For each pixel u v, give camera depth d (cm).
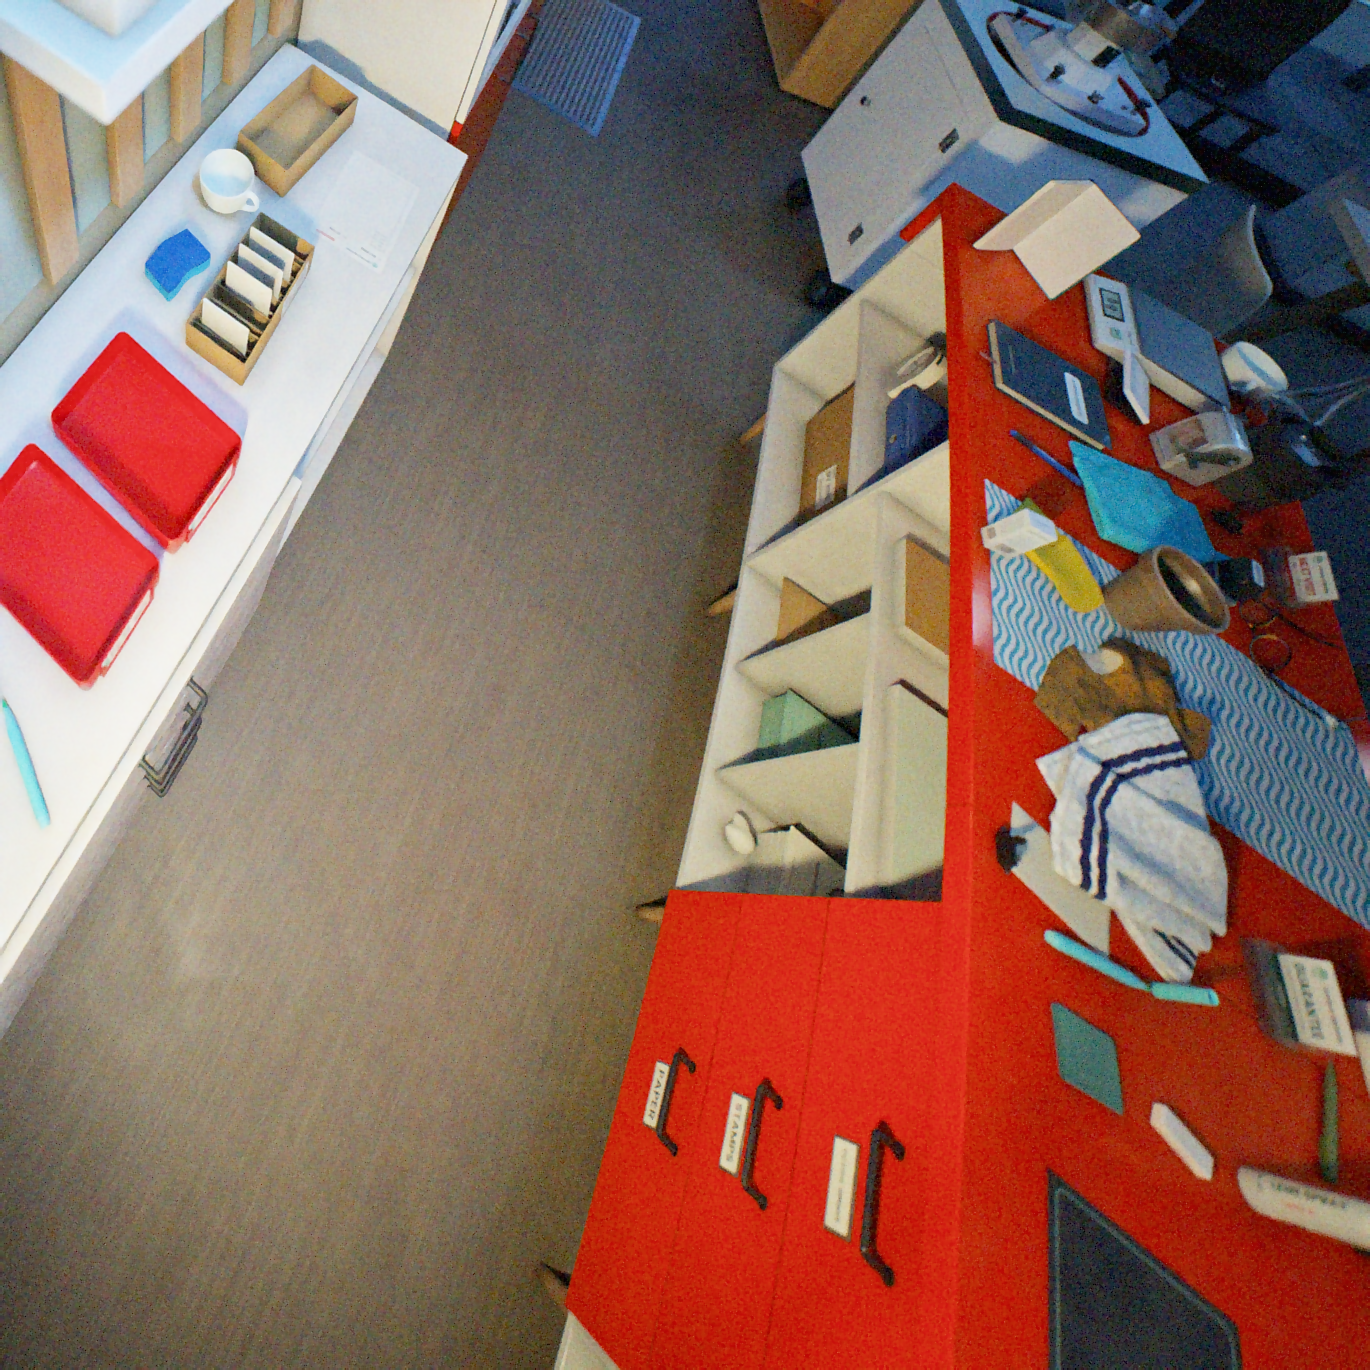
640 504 193.2
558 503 192.9
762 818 130.3
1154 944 68.1
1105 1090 61.7
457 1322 108.9
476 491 194.3
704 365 218.2
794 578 150.4
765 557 153.1
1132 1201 57.4
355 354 109.1
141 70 55.3
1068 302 121.4
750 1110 84.9
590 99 282.5
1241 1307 53.0
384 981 136.5
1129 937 69.2
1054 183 113.0
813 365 180.3
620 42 305.1
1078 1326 52.9
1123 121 161.1
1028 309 119.9
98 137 98.1
